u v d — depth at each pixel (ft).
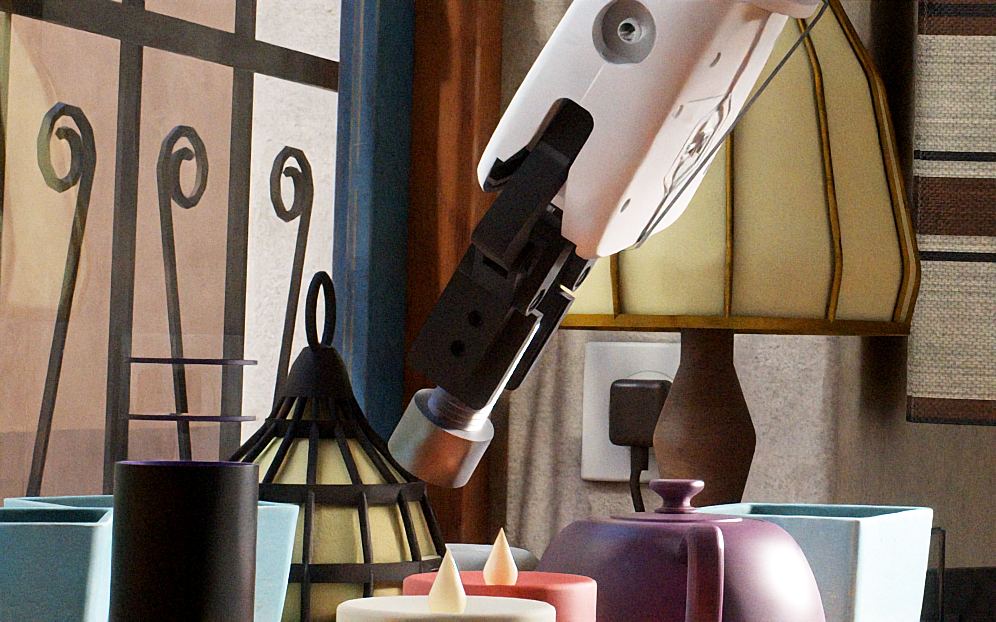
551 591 2.586
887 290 4.618
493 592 2.566
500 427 5.517
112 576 2.420
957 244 5.421
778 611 3.075
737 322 4.439
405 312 5.441
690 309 4.443
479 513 5.454
